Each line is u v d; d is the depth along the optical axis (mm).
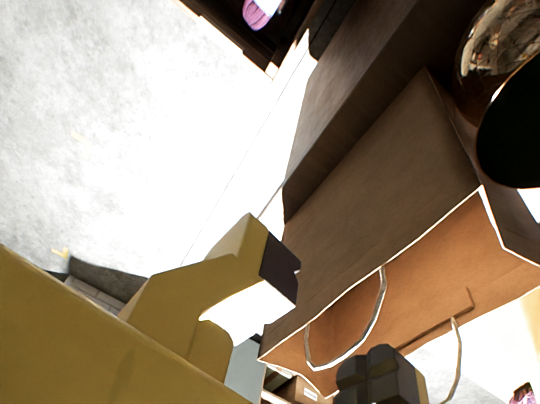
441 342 740
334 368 473
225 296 51
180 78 1213
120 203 1629
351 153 486
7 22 1183
